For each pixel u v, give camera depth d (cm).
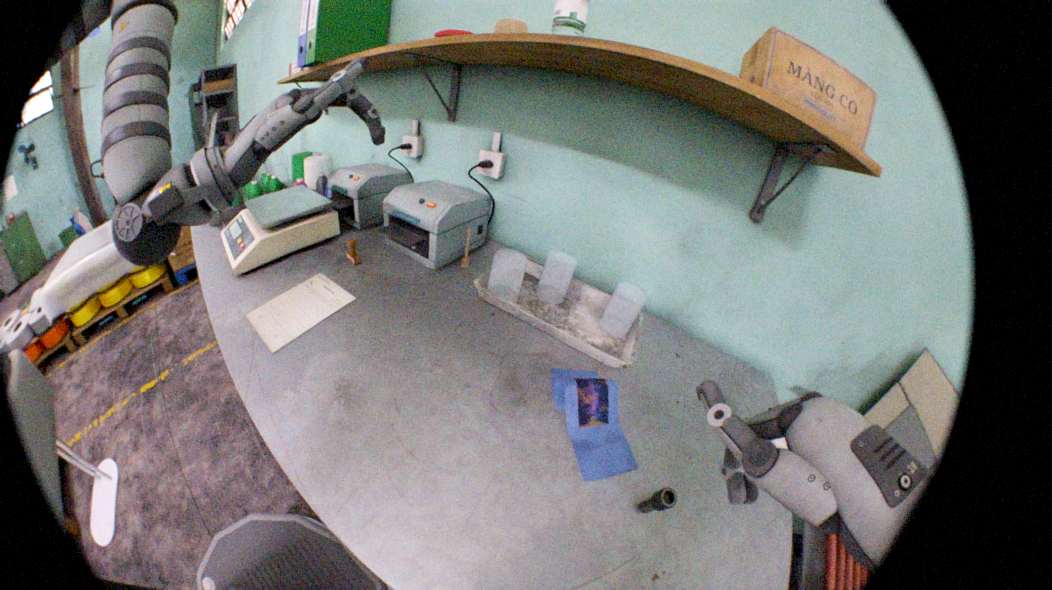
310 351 41.9
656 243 58.4
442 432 35.0
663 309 63.5
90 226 147.7
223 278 51.8
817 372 37.9
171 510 39.2
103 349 70.0
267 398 32.5
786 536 15.1
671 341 56.8
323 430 31.4
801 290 38.0
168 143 13.4
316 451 28.6
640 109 47.1
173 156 273.7
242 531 38.8
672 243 55.9
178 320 116.2
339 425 32.6
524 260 71.3
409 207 63.3
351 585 38.0
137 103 8.2
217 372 100.6
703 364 51.0
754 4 19.2
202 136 240.9
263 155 18.1
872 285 22.9
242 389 32.1
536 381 44.6
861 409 26.4
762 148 34.4
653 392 44.1
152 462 48.8
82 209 131.1
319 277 58.4
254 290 51.0
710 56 32.2
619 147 54.0
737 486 10.5
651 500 24.3
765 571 12.0
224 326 40.8
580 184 63.5
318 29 51.2
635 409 40.9
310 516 65.7
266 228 55.0
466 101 69.7
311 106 17.9
